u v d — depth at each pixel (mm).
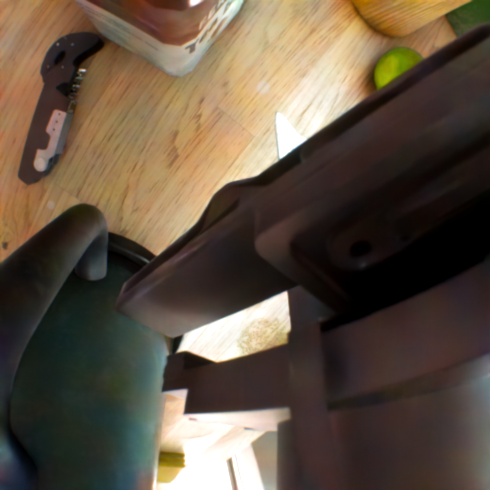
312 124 226
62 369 101
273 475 726
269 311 291
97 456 80
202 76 190
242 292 53
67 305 136
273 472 737
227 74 194
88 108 177
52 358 103
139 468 94
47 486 55
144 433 113
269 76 202
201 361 60
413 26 180
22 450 51
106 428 94
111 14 102
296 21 187
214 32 151
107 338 135
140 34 115
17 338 53
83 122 180
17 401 76
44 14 136
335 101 222
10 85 150
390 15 174
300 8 183
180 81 188
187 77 188
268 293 53
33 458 61
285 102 213
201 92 195
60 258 85
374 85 224
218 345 292
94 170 196
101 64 167
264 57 195
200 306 58
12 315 53
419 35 212
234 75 196
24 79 152
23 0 124
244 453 1014
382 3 166
